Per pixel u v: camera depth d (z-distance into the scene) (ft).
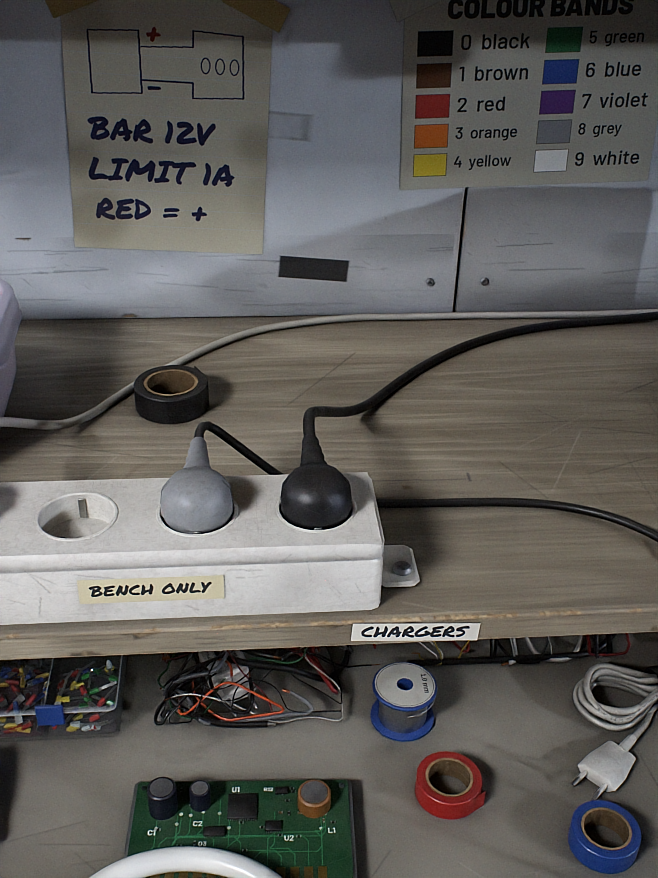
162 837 2.487
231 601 1.777
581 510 2.056
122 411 2.366
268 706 2.917
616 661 3.103
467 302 2.832
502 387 2.507
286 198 2.626
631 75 2.530
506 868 2.498
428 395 2.464
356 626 1.796
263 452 2.237
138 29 2.374
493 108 2.545
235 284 2.742
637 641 3.178
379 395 2.411
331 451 2.247
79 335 2.683
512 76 2.506
